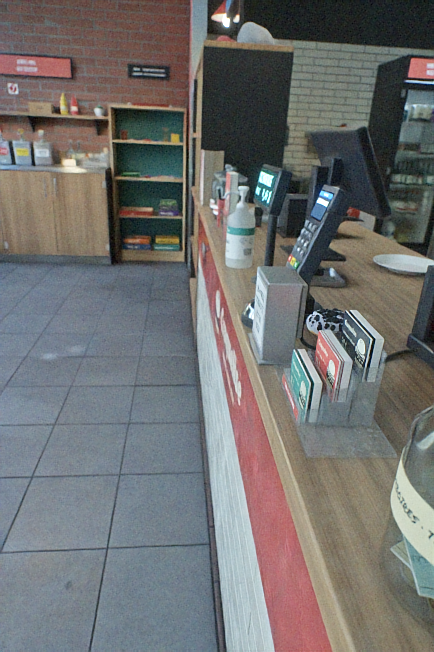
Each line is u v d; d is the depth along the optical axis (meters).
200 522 1.484
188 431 1.942
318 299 0.922
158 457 1.776
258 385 0.604
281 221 1.573
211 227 1.623
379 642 0.289
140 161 4.430
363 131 0.998
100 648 1.107
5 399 2.109
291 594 0.449
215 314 1.325
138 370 2.428
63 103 4.056
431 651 0.285
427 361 0.653
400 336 0.760
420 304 0.673
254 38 2.087
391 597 0.318
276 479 0.519
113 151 4.172
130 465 1.726
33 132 4.252
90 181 3.976
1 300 3.327
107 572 1.299
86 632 1.141
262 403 0.575
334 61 4.223
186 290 3.740
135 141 4.086
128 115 4.252
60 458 1.745
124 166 4.436
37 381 2.273
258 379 0.606
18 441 1.829
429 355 0.648
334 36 4.136
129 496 1.578
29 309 3.185
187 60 4.115
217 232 1.541
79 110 4.209
